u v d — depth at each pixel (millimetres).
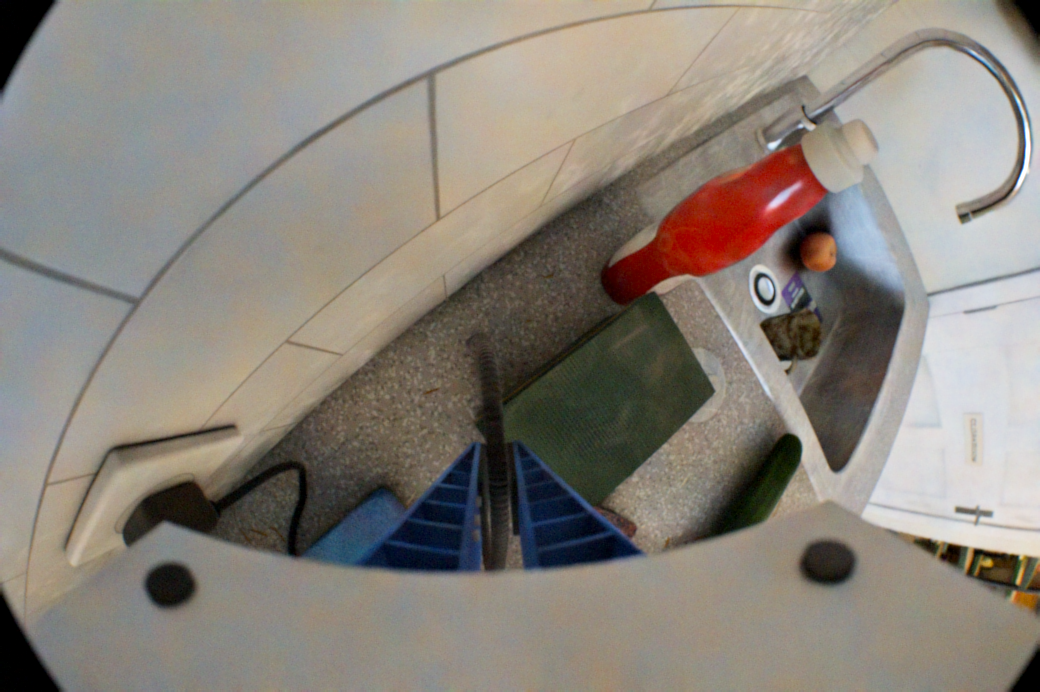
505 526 121
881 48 285
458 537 69
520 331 276
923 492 716
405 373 254
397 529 67
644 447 206
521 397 193
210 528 94
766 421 323
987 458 415
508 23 56
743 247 159
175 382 68
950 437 552
